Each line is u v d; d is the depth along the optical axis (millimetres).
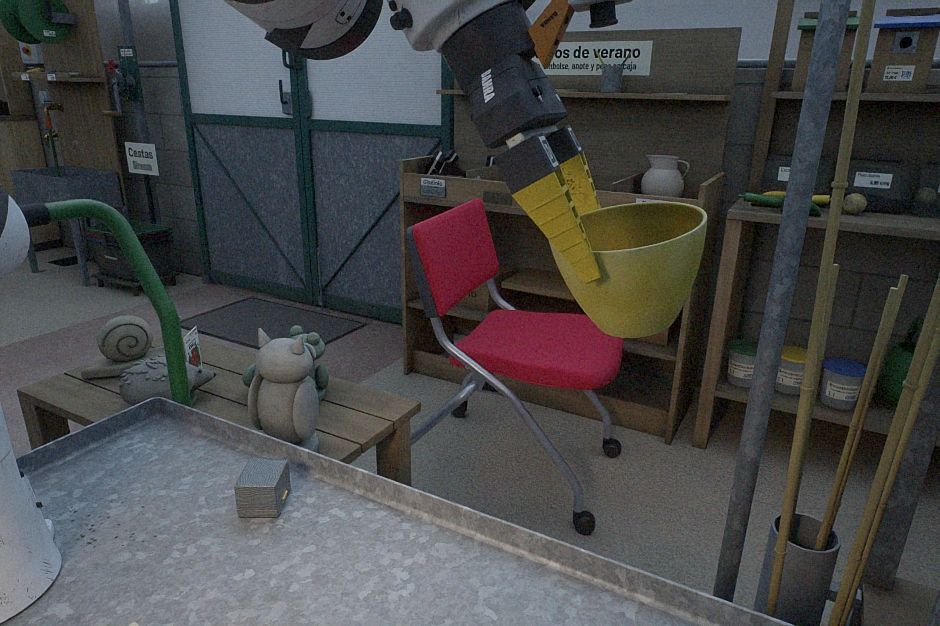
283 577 644
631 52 2136
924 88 1797
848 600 688
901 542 943
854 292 2213
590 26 382
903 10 1880
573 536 1710
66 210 832
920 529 1761
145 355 1486
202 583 635
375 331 3108
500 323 1946
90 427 863
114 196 3758
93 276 3666
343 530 714
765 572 998
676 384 2080
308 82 3045
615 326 416
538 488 1912
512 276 2443
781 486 1942
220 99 3356
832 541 977
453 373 2568
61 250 4482
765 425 794
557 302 2567
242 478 730
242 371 1478
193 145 3534
